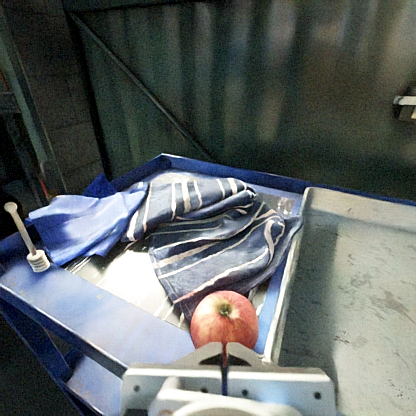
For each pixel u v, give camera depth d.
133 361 0.233
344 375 0.223
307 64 0.697
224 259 0.340
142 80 0.969
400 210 0.408
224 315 0.213
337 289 0.307
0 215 1.507
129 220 0.393
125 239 0.374
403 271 0.334
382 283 0.315
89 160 1.189
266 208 0.439
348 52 0.647
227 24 0.739
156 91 0.976
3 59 0.860
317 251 0.368
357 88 0.673
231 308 0.222
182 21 0.802
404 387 0.215
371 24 0.598
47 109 0.950
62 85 0.981
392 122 0.674
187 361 0.133
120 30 0.917
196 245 0.364
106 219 0.406
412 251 0.369
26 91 0.885
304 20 0.656
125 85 1.024
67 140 1.058
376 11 0.584
